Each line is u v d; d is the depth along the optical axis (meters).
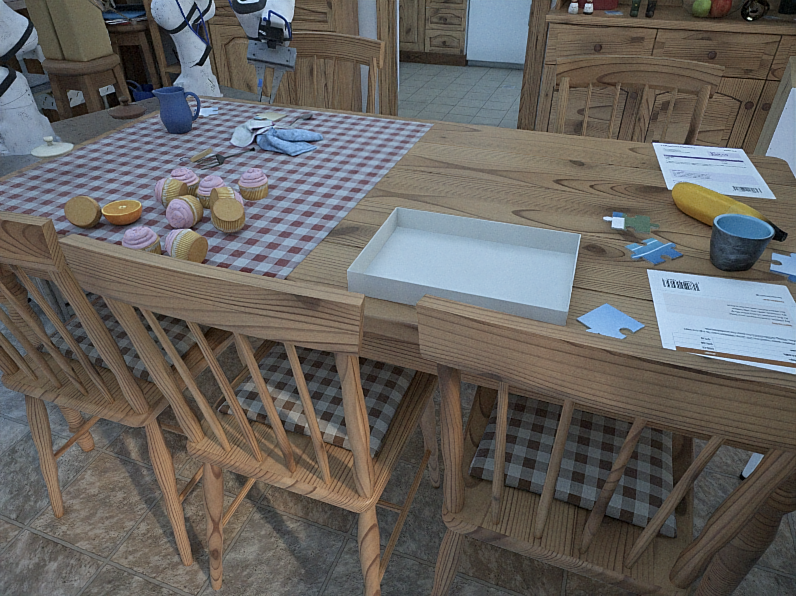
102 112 2.134
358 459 0.846
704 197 1.041
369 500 0.922
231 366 1.862
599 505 0.734
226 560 1.311
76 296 0.867
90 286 0.747
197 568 1.296
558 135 1.470
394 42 3.206
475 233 1.012
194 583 1.267
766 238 0.867
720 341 0.778
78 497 1.454
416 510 1.415
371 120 1.580
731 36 2.229
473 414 1.072
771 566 1.289
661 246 0.986
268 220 1.086
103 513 1.415
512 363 0.580
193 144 1.434
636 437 0.606
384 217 1.095
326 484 0.946
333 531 1.370
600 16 2.357
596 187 1.201
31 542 1.352
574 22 2.382
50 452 1.312
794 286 0.888
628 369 0.525
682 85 1.497
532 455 0.950
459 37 5.051
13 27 1.625
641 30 2.324
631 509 0.872
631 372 0.526
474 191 1.190
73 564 1.306
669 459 0.954
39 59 2.909
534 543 0.856
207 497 1.106
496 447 0.727
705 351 0.761
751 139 2.403
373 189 1.203
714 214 1.022
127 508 1.426
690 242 1.005
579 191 1.186
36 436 1.269
